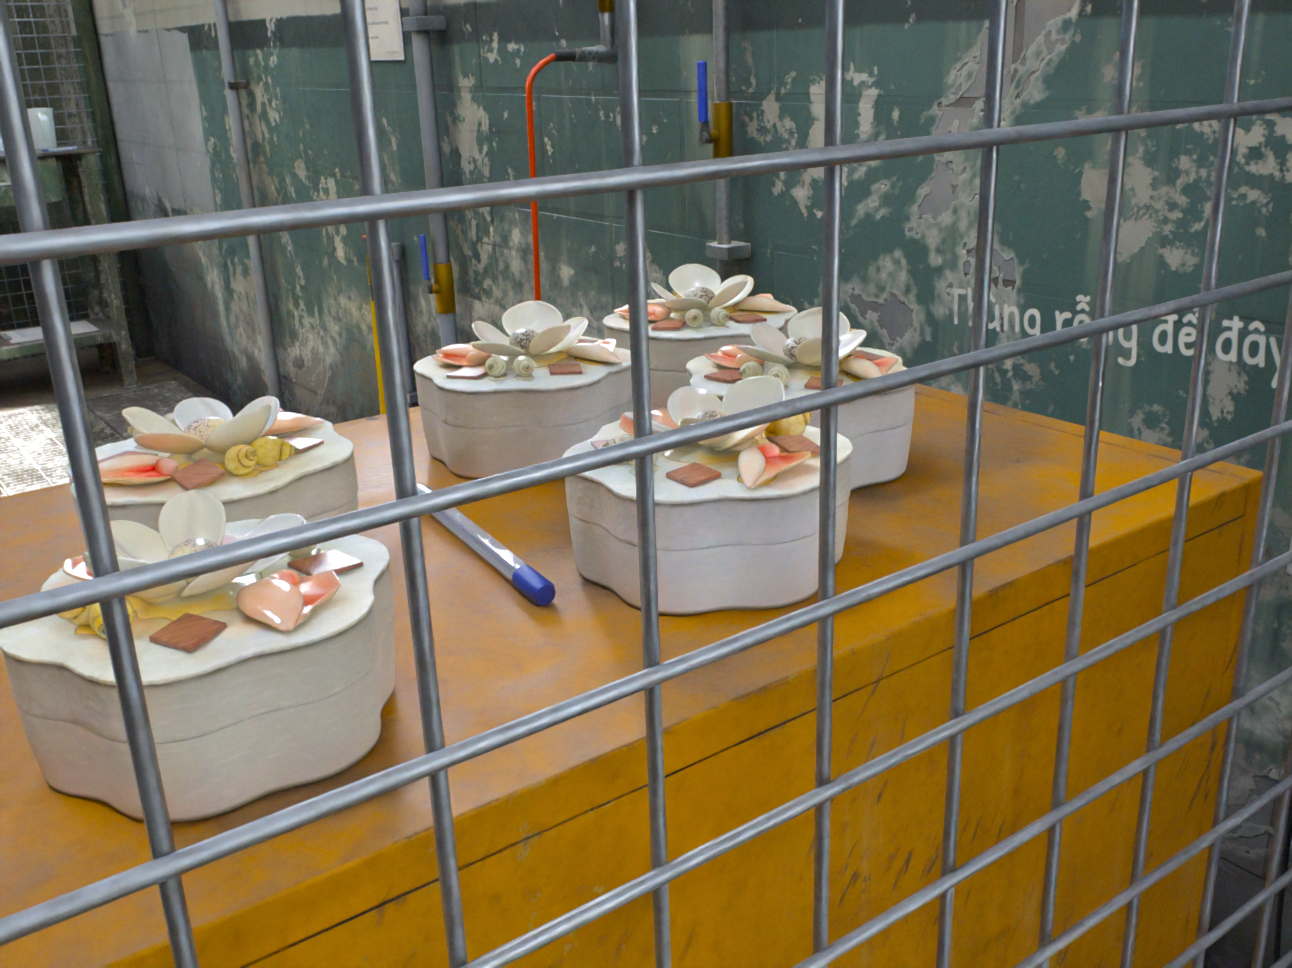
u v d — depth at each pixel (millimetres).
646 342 232
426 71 2333
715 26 1658
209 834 307
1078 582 347
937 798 438
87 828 311
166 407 4011
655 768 264
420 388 566
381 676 356
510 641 401
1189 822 568
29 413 3998
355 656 324
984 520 485
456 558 467
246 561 192
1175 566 378
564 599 429
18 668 311
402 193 193
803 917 409
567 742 342
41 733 317
